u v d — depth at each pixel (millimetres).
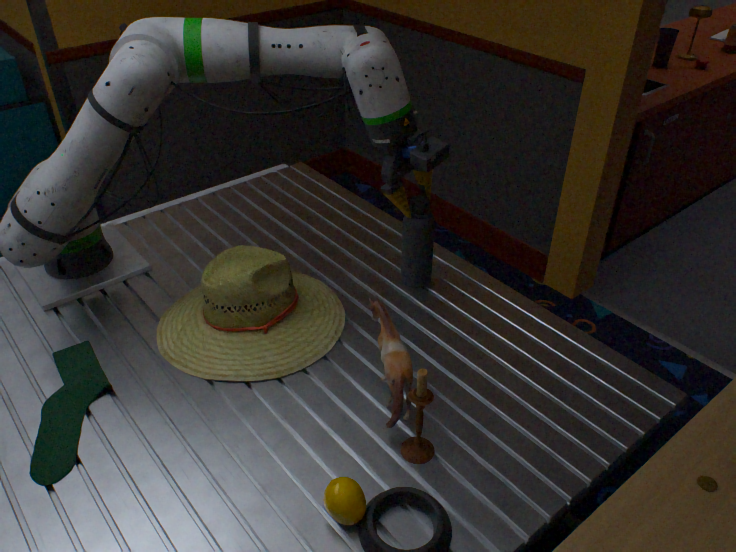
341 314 1400
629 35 2067
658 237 3081
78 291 1448
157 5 2566
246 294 1253
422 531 983
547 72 2360
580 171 2411
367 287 1492
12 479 1058
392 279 1515
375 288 1486
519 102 2512
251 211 1773
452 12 2605
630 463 1341
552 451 1107
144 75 1086
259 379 1240
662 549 806
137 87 1093
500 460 1091
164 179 2940
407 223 1399
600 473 1072
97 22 2453
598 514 846
